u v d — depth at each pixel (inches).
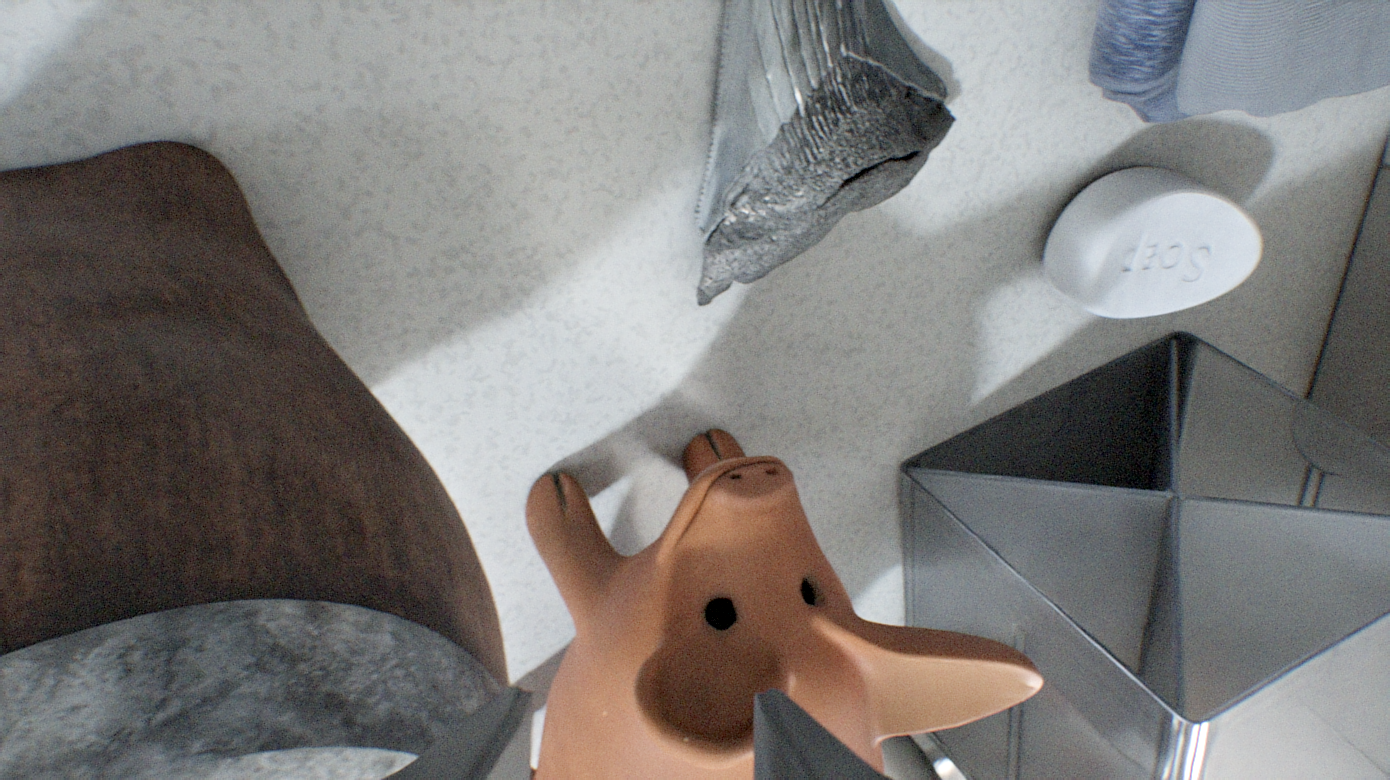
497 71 12.95
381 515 8.24
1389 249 22.16
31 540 7.05
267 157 12.21
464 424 14.88
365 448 8.70
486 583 9.31
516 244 14.04
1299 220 21.62
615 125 13.95
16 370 8.05
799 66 14.18
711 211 14.81
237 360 8.69
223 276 10.14
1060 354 20.14
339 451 8.41
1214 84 14.89
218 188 11.47
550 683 17.82
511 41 12.87
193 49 11.44
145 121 11.53
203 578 7.10
